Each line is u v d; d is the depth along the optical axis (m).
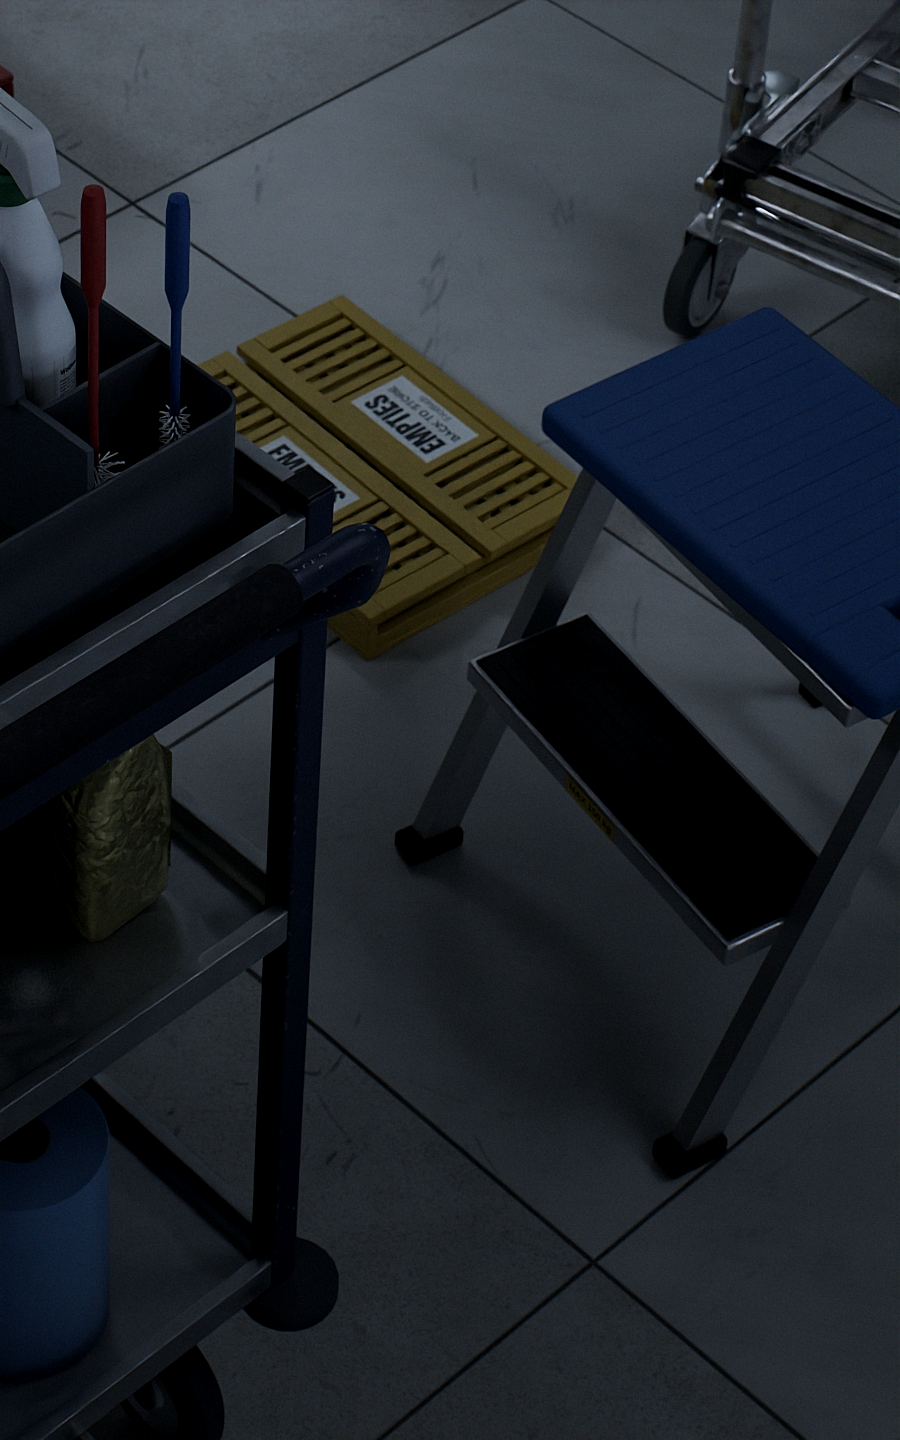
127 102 4.238
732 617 3.569
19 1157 2.579
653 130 4.235
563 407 3.053
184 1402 2.710
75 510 2.133
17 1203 2.494
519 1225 2.968
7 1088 2.316
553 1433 2.810
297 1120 2.590
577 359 3.885
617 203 4.116
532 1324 2.891
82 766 2.191
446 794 3.260
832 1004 3.172
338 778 3.368
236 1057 3.097
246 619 2.059
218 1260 2.689
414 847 3.275
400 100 4.264
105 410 2.242
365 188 4.119
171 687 2.028
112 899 2.420
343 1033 3.123
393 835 3.313
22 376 2.157
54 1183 2.509
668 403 3.063
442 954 3.200
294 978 2.493
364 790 3.357
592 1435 2.810
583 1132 3.047
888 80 3.855
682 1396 2.842
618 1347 2.876
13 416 2.167
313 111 4.238
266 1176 2.617
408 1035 3.124
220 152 4.165
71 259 3.991
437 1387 2.840
